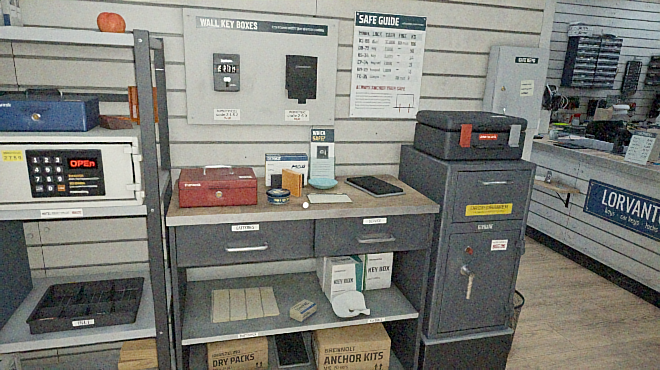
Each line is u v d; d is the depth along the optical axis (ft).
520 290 9.258
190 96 5.451
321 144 5.912
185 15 5.187
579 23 15.886
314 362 6.113
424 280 5.438
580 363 6.981
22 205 3.946
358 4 5.743
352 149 6.283
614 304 8.861
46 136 3.848
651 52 17.405
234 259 4.692
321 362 5.707
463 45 6.290
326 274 5.831
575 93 16.993
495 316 5.943
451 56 6.289
